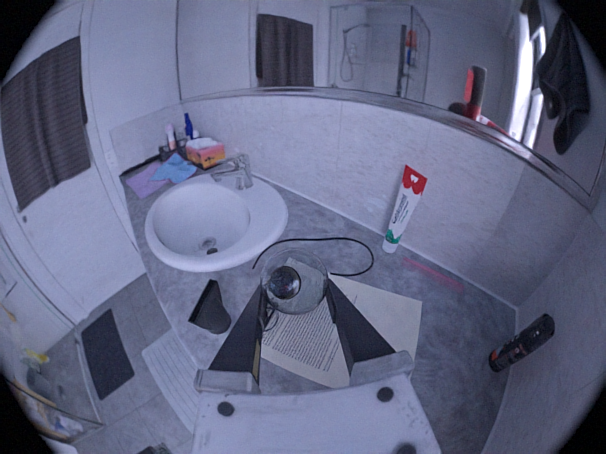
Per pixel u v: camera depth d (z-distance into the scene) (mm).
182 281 379
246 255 431
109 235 935
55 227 562
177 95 935
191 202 713
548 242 202
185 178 762
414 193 358
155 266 403
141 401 569
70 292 712
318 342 301
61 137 410
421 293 368
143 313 1009
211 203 723
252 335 101
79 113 455
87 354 627
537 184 194
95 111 565
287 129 552
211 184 687
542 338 123
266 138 630
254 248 444
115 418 402
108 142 725
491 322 287
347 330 102
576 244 135
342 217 562
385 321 326
